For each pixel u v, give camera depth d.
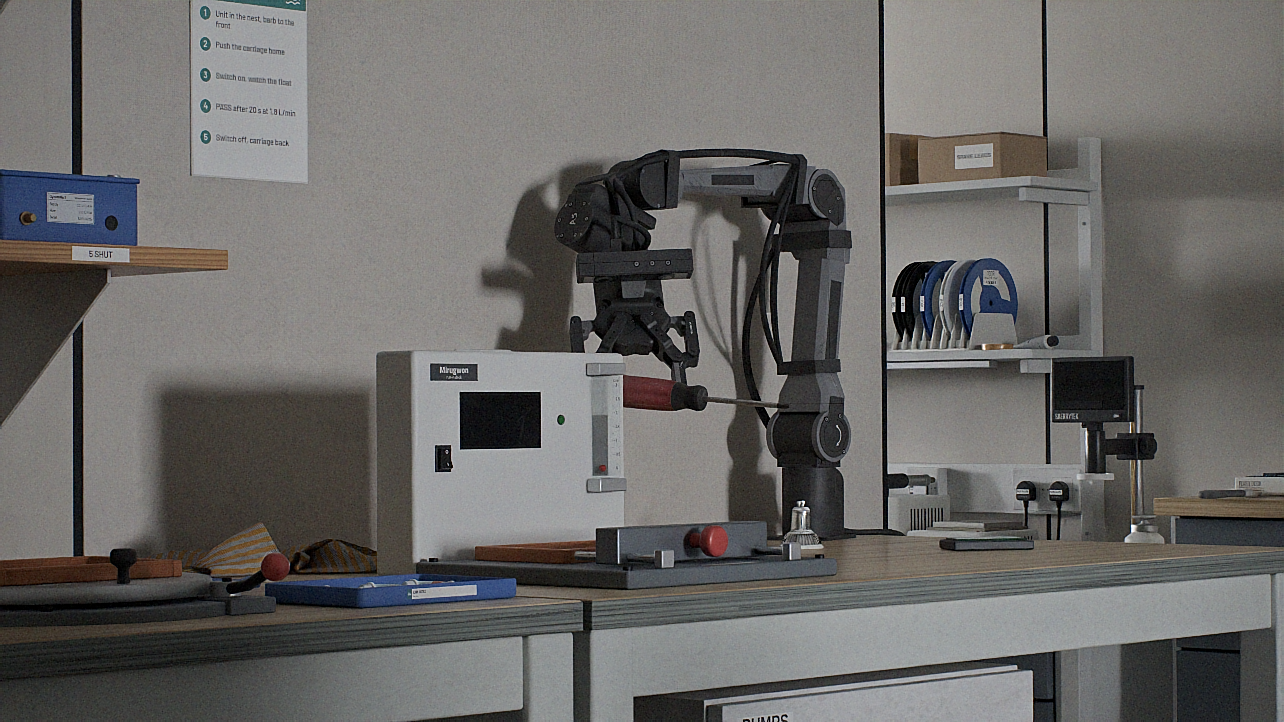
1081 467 5.752
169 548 2.917
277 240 3.025
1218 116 5.598
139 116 2.899
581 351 3.154
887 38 6.156
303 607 2.290
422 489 2.681
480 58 3.239
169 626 2.092
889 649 2.660
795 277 3.625
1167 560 2.970
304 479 3.046
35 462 2.803
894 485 5.771
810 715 2.620
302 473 3.044
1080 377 5.341
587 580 2.520
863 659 2.632
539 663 2.325
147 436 2.900
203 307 2.953
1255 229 5.540
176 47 2.934
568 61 3.340
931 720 2.748
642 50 3.430
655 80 3.446
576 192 3.213
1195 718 4.990
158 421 2.910
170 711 2.069
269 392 3.013
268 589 2.345
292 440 3.035
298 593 2.319
